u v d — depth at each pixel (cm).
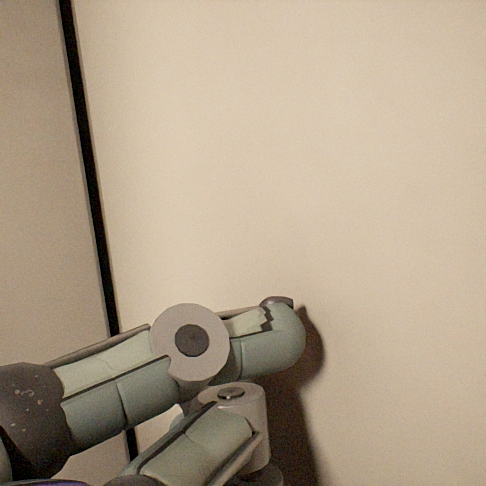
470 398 11.8
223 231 16.3
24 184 18.8
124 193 19.7
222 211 16.1
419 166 11.2
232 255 16.3
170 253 18.6
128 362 11.6
